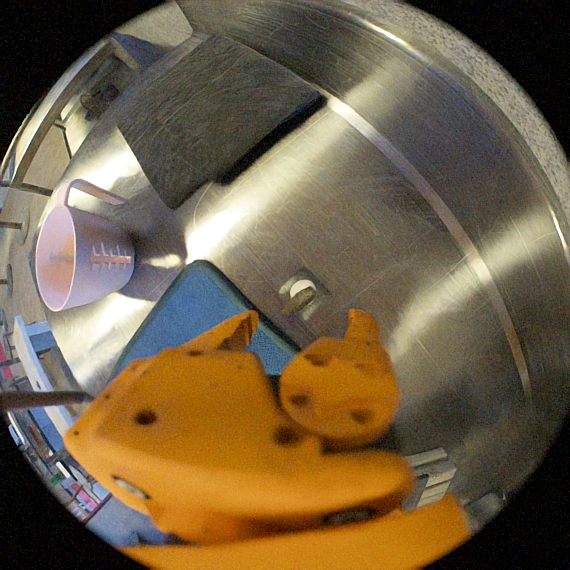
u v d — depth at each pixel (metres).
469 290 0.157
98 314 0.204
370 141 0.158
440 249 0.158
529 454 0.149
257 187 0.172
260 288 0.178
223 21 0.117
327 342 0.051
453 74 0.056
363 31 0.066
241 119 0.154
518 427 0.153
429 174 0.139
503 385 0.156
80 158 0.196
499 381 0.157
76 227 0.112
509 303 0.137
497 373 0.157
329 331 0.175
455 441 0.167
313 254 0.171
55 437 1.160
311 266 0.172
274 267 0.176
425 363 0.167
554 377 0.095
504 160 0.069
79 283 0.120
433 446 0.170
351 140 0.160
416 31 0.054
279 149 0.167
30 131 0.251
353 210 0.165
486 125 0.063
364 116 0.145
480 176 0.094
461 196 0.123
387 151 0.154
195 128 0.160
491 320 0.155
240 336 0.095
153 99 0.162
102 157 0.190
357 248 0.167
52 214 0.118
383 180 0.160
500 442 0.158
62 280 0.150
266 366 0.177
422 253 0.161
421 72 0.069
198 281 0.178
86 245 0.121
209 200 0.178
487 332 0.157
